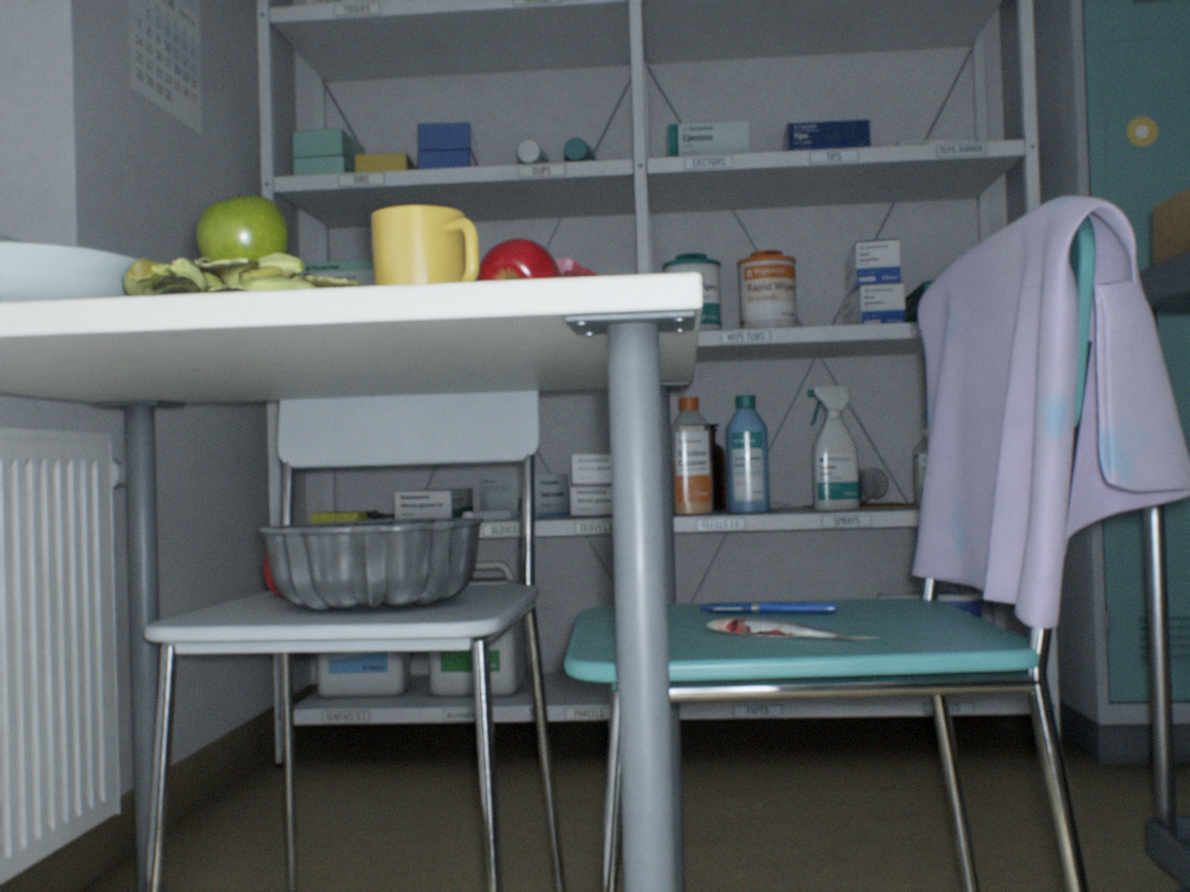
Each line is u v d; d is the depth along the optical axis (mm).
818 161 2400
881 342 2452
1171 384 2255
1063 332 905
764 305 2466
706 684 959
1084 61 2284
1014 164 2697
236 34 2525
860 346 2526
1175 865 1422
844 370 2798
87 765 1624
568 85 2858
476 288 812
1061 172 2371
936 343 1343
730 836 1923
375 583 1304
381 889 1727
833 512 2414
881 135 2800
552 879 1650
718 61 2832
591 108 2853
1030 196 2369
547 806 1631
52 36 1831
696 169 2420
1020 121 2639
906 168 2453
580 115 2855
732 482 2484
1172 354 2256
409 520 1542
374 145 2892
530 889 1709
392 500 2876
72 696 1593
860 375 2795
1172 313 2257
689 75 2837
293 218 2864
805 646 999
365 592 1305
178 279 889
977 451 1163
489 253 1047
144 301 830
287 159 2833
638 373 835
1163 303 1447
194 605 2217
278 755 2467
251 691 2491
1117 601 2257
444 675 2549
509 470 2855
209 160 2356
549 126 2860
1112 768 2261
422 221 990
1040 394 926
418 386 1461
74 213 1824
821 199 2722
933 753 2418
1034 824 1935
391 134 2890
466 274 977
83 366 1076
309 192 2503
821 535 2797
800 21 2582
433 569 1338
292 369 1172
